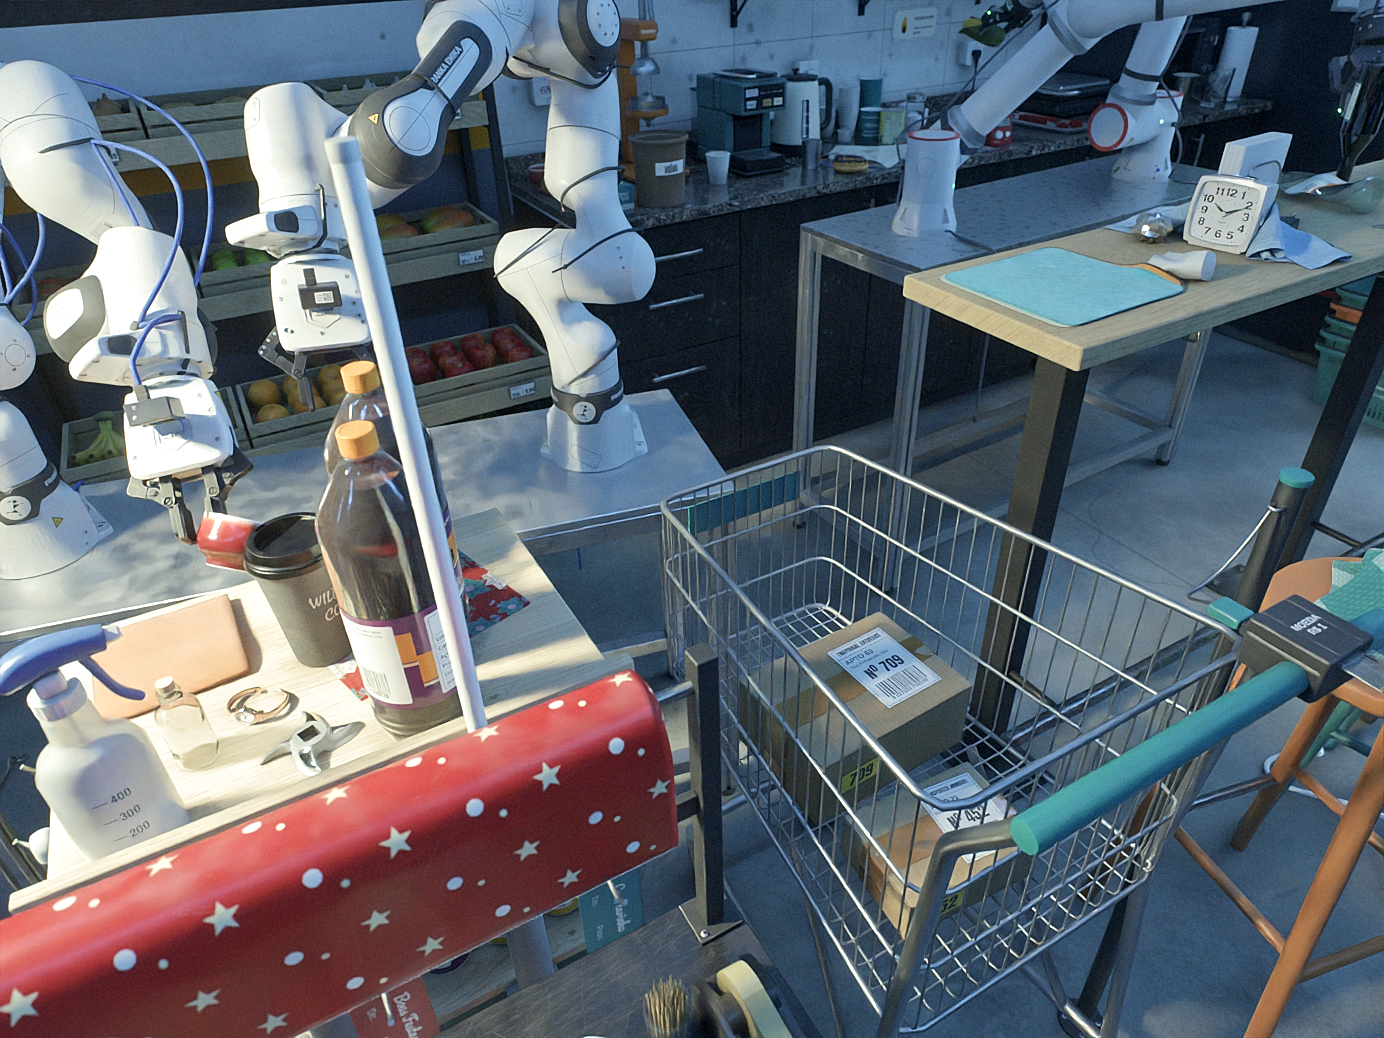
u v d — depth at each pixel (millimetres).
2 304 1172
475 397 2306
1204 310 1260
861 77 3047
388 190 1042
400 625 767
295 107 994
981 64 3333
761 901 1668
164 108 2049
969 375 3255
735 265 2541
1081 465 2667
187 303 1003
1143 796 1836
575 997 779
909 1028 985
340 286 1028
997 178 2872
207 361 998
